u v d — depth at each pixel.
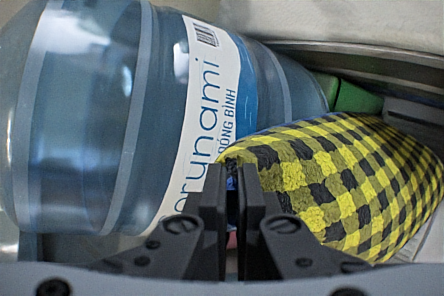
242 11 0.352
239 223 0.076
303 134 0.156
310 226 0.130
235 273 0.308
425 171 0.217
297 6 0.270
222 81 0.223
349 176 0.150
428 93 0.280
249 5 0.340
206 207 0.073
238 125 0.230
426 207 0.208
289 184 0.126
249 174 0.096
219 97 0.219
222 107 0.220
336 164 0.148
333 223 0.135
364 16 0.202
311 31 0.256
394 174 0.180
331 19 0.232
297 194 0.128
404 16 0.169
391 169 0.181
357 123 0.221
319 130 0.173
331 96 0.343
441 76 0.201
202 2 0.500
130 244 0.570
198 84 0.207
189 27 0.224
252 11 0.334
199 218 0.071
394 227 0.170
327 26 0.237
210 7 0.513
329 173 0.141
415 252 0.318
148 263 0.052
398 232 0.177
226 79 0.226
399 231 0.178
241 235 0.077
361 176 0.156
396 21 0.176
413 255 0.318
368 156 0.174
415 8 0.159
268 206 0.089
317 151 0.143
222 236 0.077
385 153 0.193
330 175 0.141
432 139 0.321
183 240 0.061
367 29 0.201
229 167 0.107
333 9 0.230
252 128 0.239
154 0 0.449
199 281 0.068
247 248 0.070
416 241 0.319
